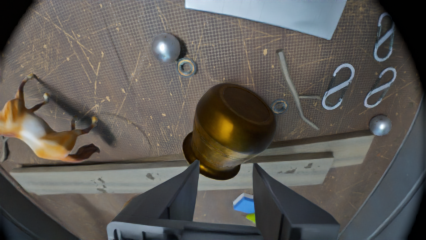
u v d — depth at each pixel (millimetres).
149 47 304
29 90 354
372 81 325
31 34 280
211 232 70
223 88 290
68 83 346
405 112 363
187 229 71
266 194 105
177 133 422
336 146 406
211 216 668
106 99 369
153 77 338
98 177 466
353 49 291
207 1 249
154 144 446
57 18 268
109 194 595
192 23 279
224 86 296
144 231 71
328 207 621
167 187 103
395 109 361
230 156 282
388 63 299
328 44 289
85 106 380
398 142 421
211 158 304
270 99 361
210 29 284
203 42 297
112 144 449
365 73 316
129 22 278
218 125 257
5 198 558
